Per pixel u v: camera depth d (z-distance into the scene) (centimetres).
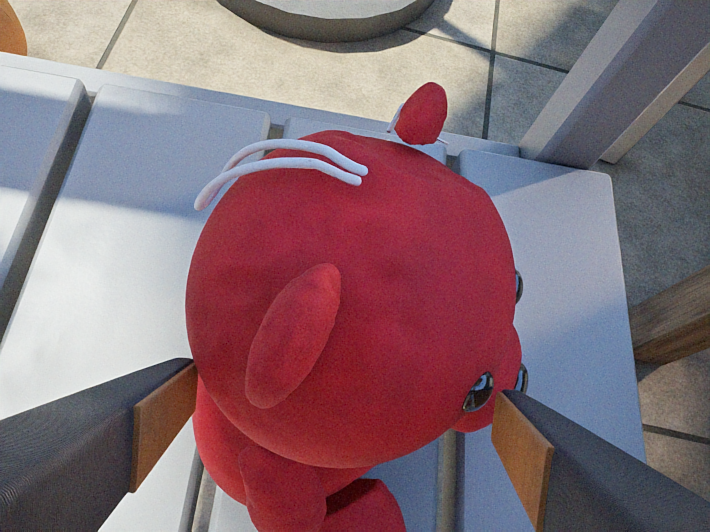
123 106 28.5
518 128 90.8
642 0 23.5
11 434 6.9
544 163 31.3
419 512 22.5
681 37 23.3
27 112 27.5
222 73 86.0
